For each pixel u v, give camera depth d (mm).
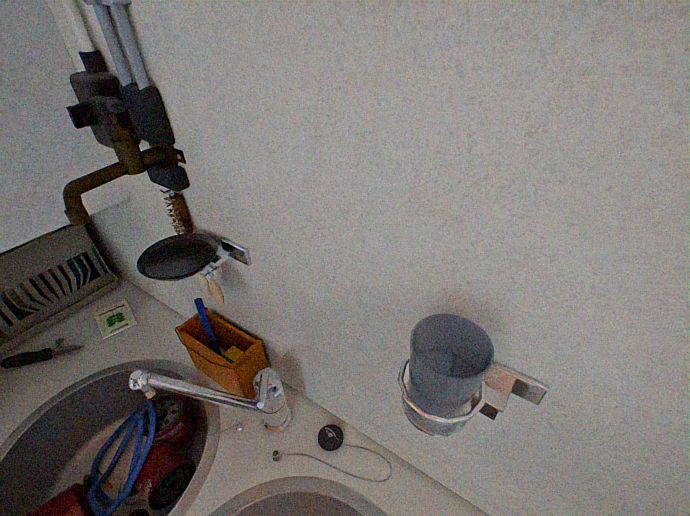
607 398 321
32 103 517
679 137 200
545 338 325
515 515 520
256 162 422
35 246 812
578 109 220
